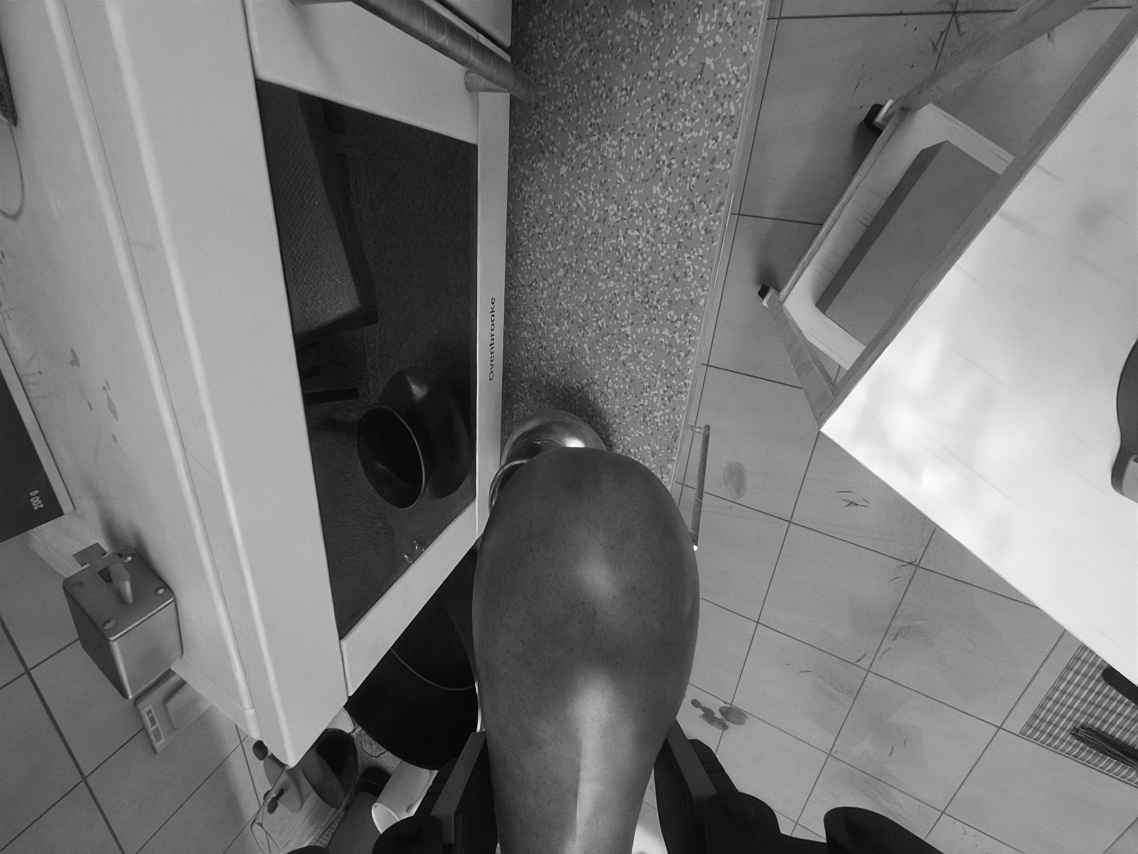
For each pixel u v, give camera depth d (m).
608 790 0.083
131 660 0.225
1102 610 0.344
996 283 0.314
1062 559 0.346
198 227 0.150
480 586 0.092
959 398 0.343
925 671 1.194
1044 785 1.149
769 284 1.077
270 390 0.187
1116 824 1.103
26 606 0.418
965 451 0.352
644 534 0.084
